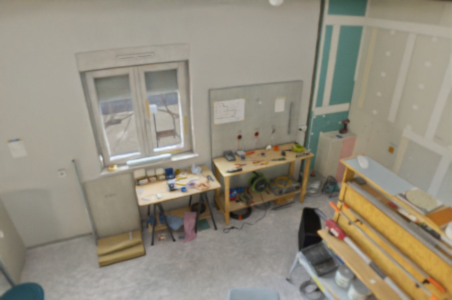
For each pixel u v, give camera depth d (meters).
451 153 3.037
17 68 2.518
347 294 2.430
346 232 2.703
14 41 2.408
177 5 2.846
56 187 3.221
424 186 3.441
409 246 2.028
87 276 3.131
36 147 2.924
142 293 2.973
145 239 3.684
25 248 3.374
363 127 4.254
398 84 3.526
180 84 3.351
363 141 4.308
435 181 3.284
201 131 3.665
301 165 4.691
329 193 4.589
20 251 3.210
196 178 3.587
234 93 3.524
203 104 3.501
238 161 3.787
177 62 3.213
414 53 3.222
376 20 3.615
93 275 3.148
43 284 2.999
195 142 3.705
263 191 4.214
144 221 3.963
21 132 2.792
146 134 3.472
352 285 2.336
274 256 3.460
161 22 2.865
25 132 2.809
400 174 3.764
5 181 2.942
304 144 4.224
